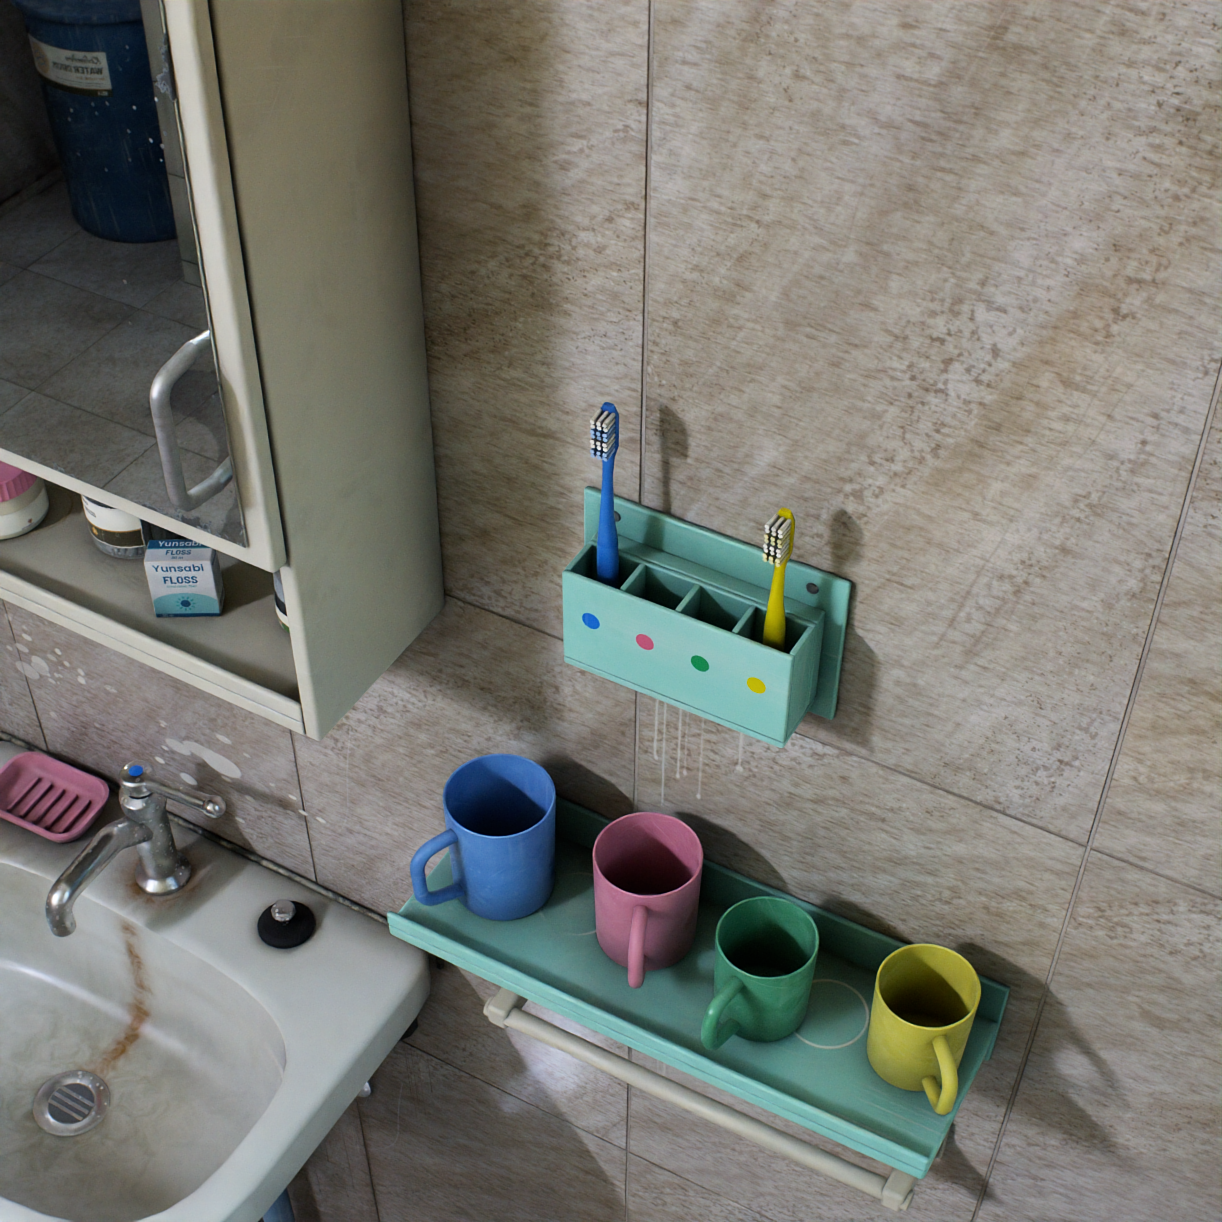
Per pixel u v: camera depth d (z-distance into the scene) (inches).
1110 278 33.08
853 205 34.86
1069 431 35.61
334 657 44.08
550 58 36.16
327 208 37.22
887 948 48.07
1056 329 34.33
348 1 35.27
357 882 60.12
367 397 41.27
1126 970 44.39
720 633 41.00
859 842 46.37
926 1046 44.50
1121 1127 48.35
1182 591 36.60
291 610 42.02
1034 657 39.66
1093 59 30.61
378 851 58.22
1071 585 37.94
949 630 40.41
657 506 42.50
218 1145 59.96
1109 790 40.98
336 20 35.15
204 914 60.45
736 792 47.54
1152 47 29.94
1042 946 45.39
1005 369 35.46
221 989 59.64
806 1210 59.22
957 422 36.82
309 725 44.66
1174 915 42.39
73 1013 63.63
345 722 54.54
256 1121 60.37
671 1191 62.89
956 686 41.35
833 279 36.16
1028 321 34.53
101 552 49.23
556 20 35.52
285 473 39.32
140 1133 60.37
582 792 50.85
